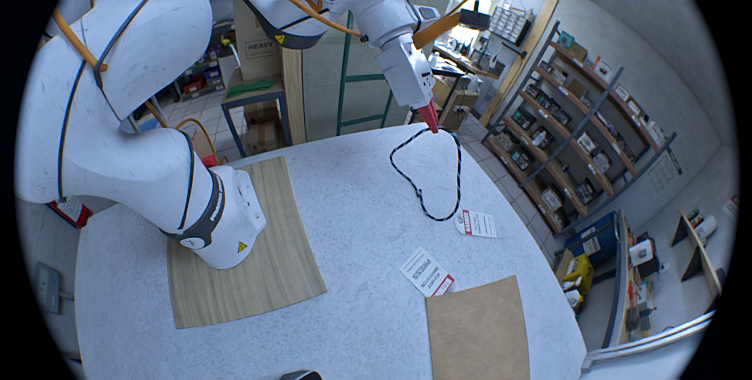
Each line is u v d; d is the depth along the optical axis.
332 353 0.212
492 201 0.490
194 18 0.069
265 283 0.247
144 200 0.085
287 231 0.314
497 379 0.186
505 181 1.853
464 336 0.255
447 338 0.252
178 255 0.212
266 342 0.195
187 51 0.084
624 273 0.308
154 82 0.068
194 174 0.148
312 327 0.233
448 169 0.530
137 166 0.072
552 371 0.166
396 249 0.353
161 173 0.099
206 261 0.216
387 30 0.207
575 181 1.446
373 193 0.424
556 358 0.190
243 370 0.146
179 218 0.132
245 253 0.261
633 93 0.543
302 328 0.228
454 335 0.256
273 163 0.398
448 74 1.365
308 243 0.311
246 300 0.219
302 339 0.216
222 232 0.207
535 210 1.682
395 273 0.322
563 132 1.236
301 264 0.284
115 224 0.158
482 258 0.371
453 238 0.392
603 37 0.614
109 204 0.387
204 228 0.168
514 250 0.398
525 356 0.214
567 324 0.255
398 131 0.595
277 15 0.162
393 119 1.593
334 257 0.319
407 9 0.199
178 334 0.129
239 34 0.669
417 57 0.246
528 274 0.357
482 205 0.472
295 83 0.880
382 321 0.262
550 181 1.799
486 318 0.281
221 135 1.414
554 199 1.525
